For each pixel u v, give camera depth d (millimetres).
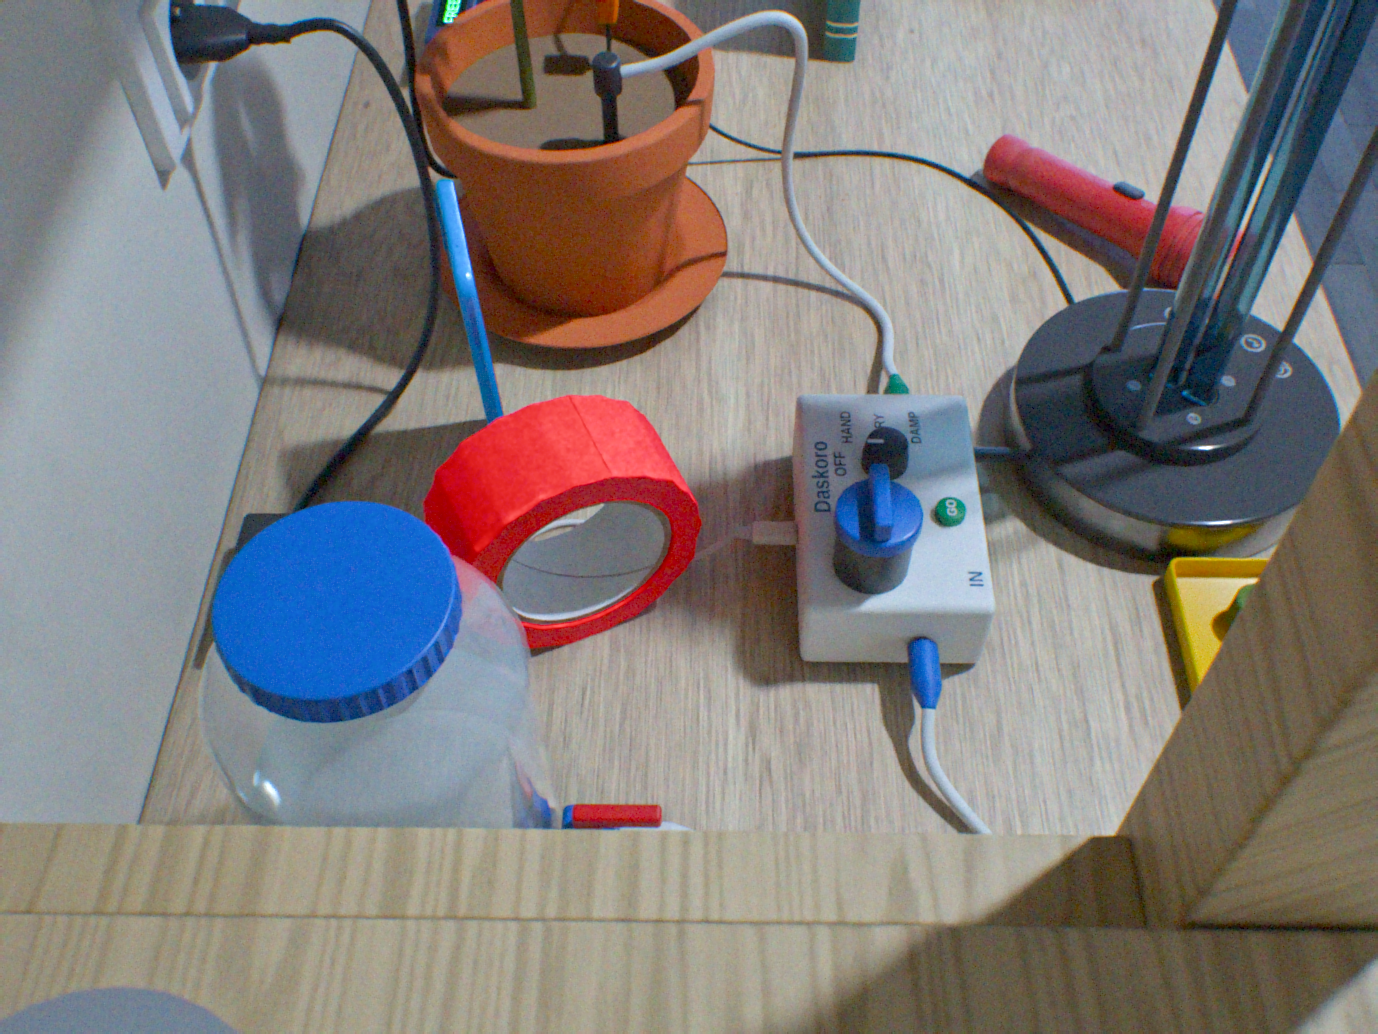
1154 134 871
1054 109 887
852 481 637
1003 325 767
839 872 276
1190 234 751
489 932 249
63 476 522
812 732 611
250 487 700
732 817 586
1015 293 783
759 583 661
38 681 504
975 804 589
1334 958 244
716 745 607
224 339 693
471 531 564
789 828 583
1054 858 277
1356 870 230
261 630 414
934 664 600
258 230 743
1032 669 630
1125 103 891
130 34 556
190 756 606
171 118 598
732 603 654
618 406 597
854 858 278
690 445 715
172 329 626
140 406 592
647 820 538
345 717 408
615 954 246
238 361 713
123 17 549
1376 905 242
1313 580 196
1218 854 232
